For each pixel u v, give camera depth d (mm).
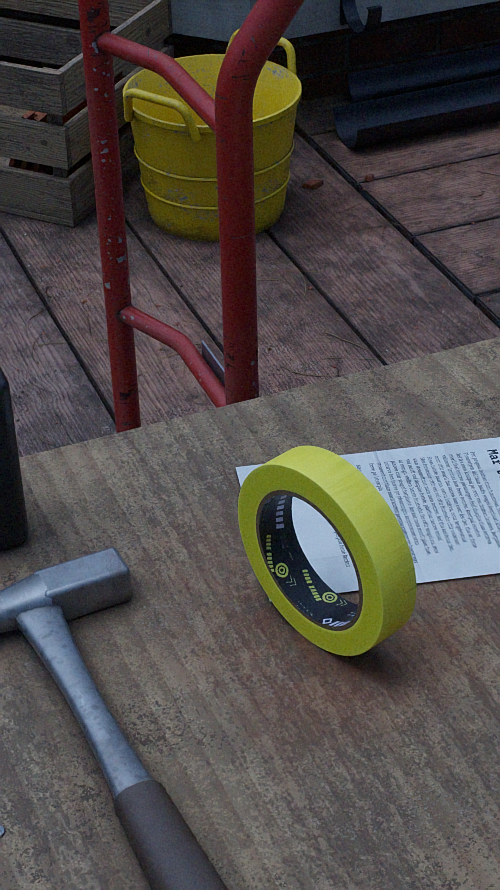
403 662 838
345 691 822
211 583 893
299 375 2501
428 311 2649
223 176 1127
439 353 1081
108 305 1546
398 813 755
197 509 948
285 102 2901
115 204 1480
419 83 3372
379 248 2828
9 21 3225
